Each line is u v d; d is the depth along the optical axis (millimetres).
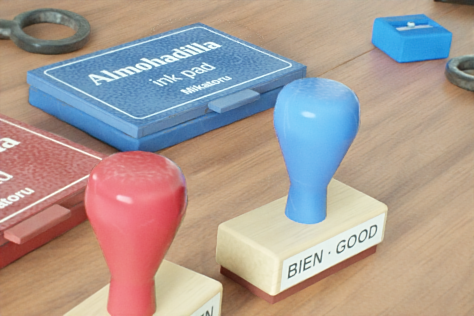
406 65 567
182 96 477
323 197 383
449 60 558
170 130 464
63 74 487
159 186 307
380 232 402
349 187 410
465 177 466
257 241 372
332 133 363
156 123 456
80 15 569
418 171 467
